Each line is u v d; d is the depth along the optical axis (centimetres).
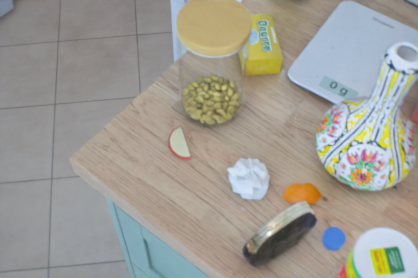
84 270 164.8
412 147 72.8
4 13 223.6
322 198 77.8
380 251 54.6
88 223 173.5
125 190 78.3
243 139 83.3
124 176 79.6
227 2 74.1
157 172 80.0
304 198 76.5
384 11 98.9
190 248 73.5
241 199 77.6
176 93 88.0
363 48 91.4
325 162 74.9
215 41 70.1
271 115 85.8
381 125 69.1
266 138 83.4
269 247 67.8
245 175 75.5
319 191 78.4
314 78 87.7
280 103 87.1
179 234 74.6
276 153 81.9
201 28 71.4
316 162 81.1
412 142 72.9
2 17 224.1
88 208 176.4
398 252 54.5
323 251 73.3
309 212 69.4
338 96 85.7
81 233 171.6
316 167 80.6
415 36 93.1
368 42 92.2
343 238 73.2
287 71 90.8
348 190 78.5
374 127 69.5
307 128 84.5
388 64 61.7
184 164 80.8
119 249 168.7
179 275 105.1
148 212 76.4
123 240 111.9
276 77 90.0
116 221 104.9
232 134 83.7
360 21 94.9
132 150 82.0
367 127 70.0
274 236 67.2
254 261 69.1
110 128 84.2
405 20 97.7
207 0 74.3
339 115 74.3
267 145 82.7
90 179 80.9
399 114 69.1
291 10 98.8
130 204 77.1
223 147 82.4
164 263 106.3
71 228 172.5
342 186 78.9
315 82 87.2
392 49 61.7
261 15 92.4
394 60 61.2
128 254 118.2
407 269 53.6
